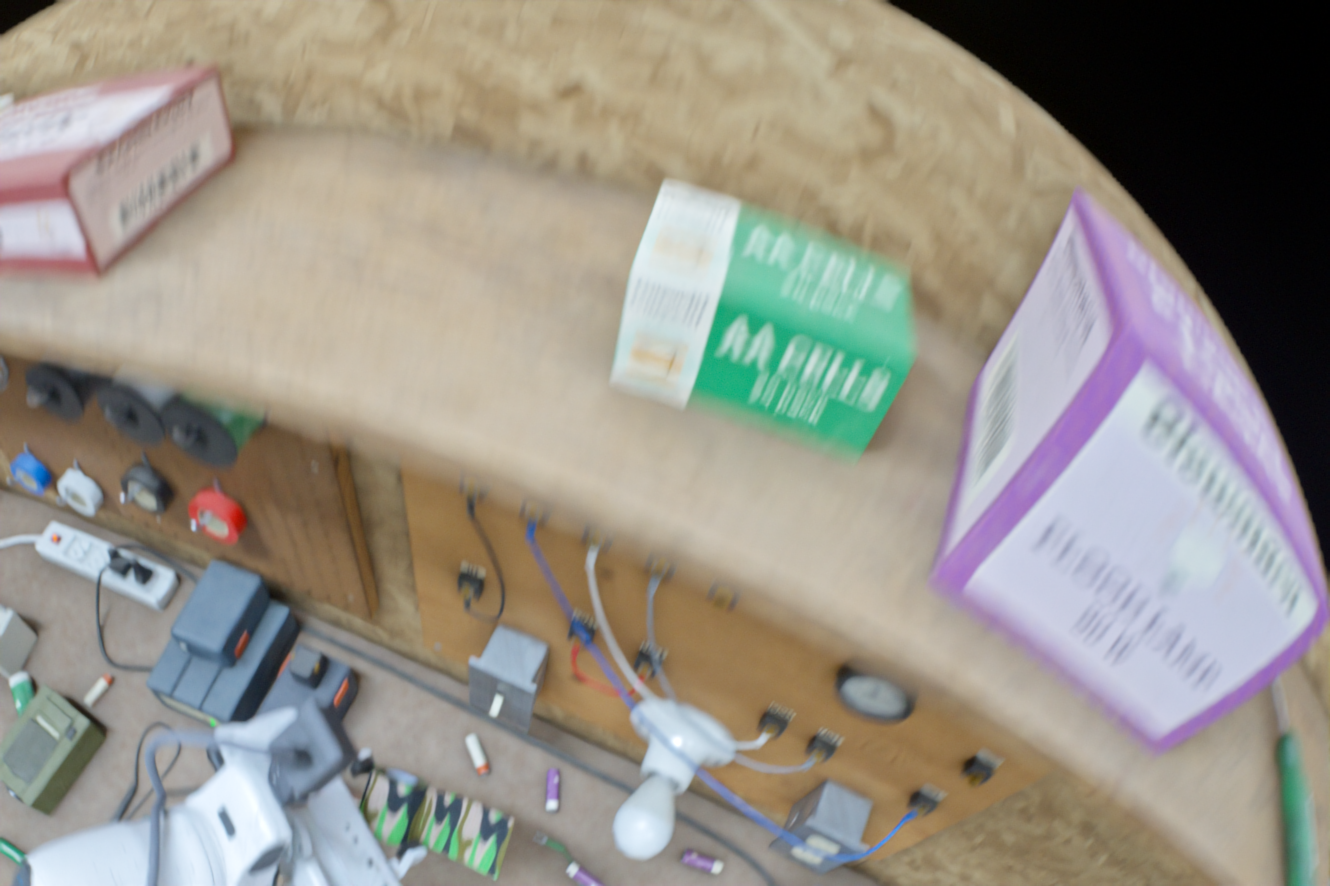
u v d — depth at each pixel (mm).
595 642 749
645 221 315
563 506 277
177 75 268
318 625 1072
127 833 512
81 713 1041
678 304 238
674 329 250
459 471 285
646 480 270
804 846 780
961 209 232
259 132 350
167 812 548
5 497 1151
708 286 226
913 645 253
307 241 311
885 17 134
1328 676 228
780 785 827
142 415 590
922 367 292
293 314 296
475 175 327
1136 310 119
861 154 237
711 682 711
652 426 277
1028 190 192
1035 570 220
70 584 1098
